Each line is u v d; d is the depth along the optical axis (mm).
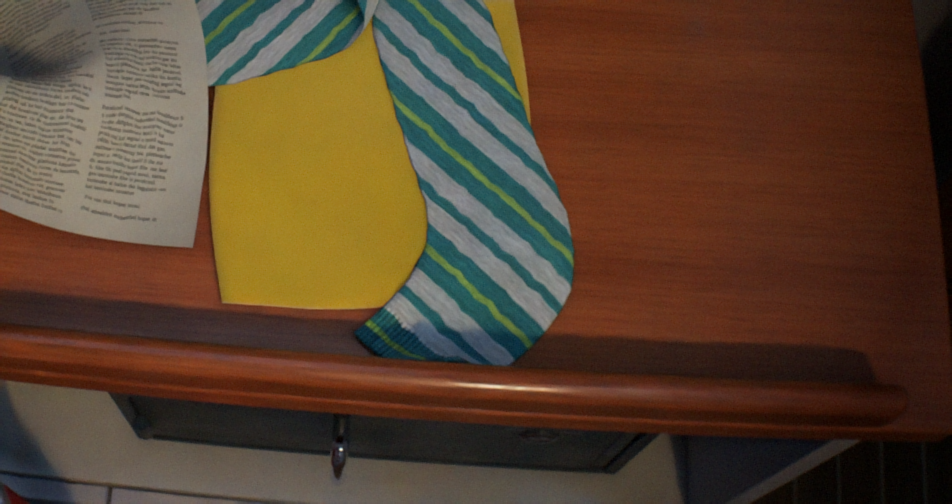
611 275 625
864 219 632
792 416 567
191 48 676
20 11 690
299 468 1055
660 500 1030
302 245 635
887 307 611
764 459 837
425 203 641
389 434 969
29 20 684
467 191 642
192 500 1056
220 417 968
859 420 568
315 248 634
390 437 978
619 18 687
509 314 615
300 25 684
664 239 632
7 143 628
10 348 585
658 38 681
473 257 626
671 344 609
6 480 1066
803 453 760
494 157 648
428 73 671
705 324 612
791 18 684
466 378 571
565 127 660
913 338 604
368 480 1048
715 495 947
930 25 1120
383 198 645
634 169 649
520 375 571
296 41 680
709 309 616
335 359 578
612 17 687
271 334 619
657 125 659
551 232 631
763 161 648
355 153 656
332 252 633
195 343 584
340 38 680
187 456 1062
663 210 639
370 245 634
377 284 624
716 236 632
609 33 683
